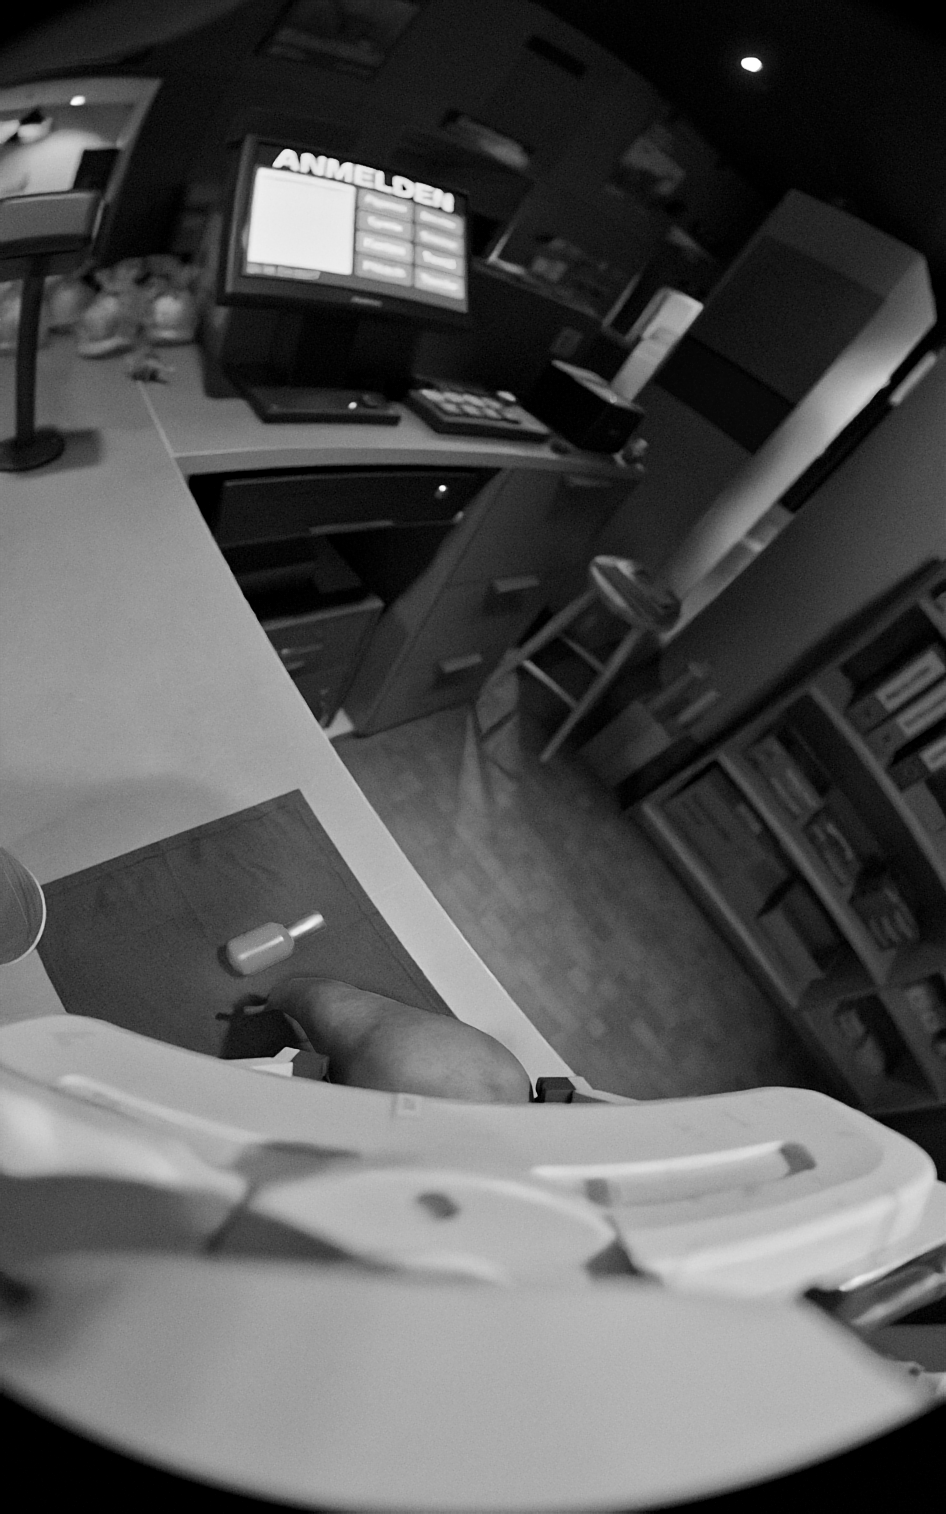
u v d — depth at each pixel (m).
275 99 1.657
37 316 0.259
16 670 0.272
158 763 0.290
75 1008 0.188
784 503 6.870
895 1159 0.050
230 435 0.523
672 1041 1.296
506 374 1.003
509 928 1.341
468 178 6.025
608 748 1.715
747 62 0.918
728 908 1.557
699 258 5.830
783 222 0.935
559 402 0.933
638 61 1.784
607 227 4.454
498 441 0.802
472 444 0.751
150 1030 0.201
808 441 1.536
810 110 1.462
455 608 1.152
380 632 1.222
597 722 1.969
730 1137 0.077
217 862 0.272
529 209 3.883
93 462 0.410
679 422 1.553
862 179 2.192
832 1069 1.369
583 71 2.023
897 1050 1.437
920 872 1.335
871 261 0.830
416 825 1.417
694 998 1.415
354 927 0.284
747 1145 0.072
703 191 4.111
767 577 1.828
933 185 1.475
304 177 0.362
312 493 0.639
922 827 1.049
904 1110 1.095
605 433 0.934
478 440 0.771
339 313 0.512
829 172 2.463
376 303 0.515
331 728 1.436
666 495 1.701
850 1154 0.058
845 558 1.510
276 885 0.280
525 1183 0.051
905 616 1.208
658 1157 0.072
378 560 1.141
